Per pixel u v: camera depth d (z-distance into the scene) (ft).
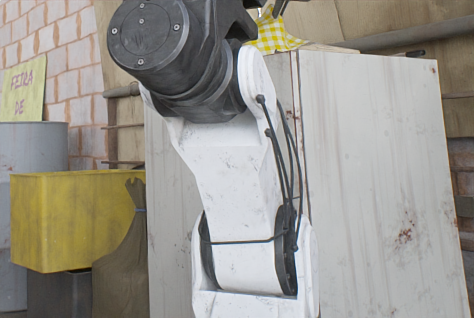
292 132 4.187
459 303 4.638
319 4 6.446
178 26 2.442
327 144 4.273
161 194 5.534
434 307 4.511
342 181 4.286
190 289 5.091
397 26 5.683
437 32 5.123
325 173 4.223
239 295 3.363
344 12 6.199
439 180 4.755
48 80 13.291
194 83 2.655
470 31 4.934
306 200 4.114
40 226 7.480
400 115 4.666
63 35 12.724
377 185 4.440
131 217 8.063
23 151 10.101
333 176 4.253
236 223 3.342
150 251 5.642
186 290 5.138
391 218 4.454
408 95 4.742
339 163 4.299
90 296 7.378
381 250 4.358
